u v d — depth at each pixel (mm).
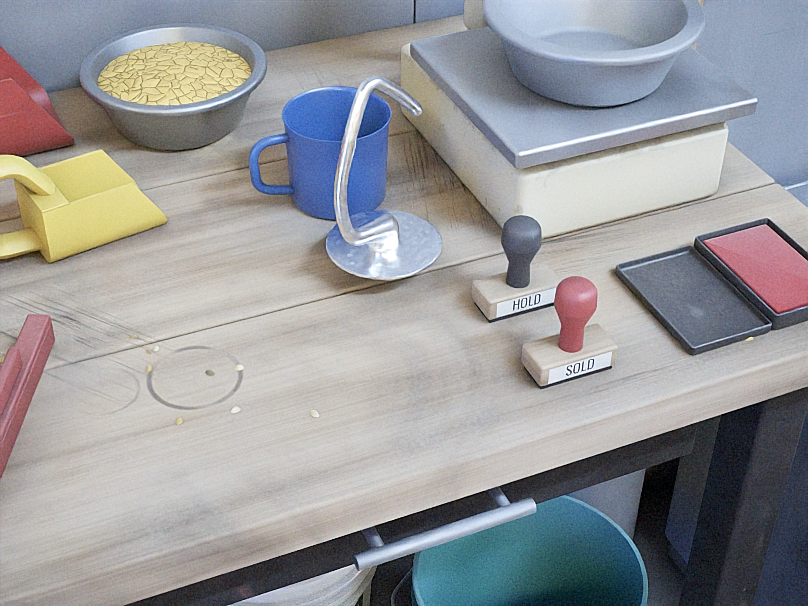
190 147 1151
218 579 920
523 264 956
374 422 887
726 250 1024
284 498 831
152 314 977
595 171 1031
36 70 1240
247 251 1041
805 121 1718
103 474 846
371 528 930
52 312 977
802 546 1607
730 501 1139
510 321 974
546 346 918
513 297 964
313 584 1342
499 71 1072
